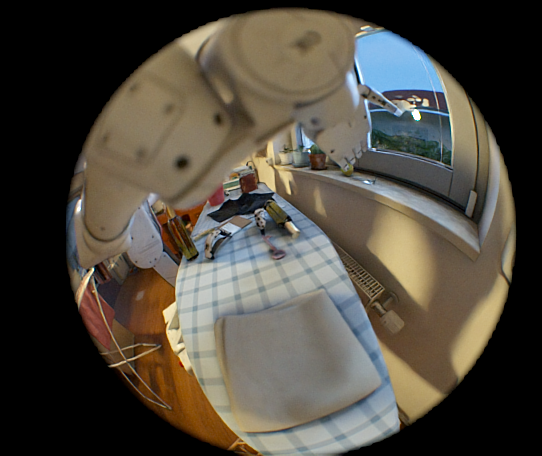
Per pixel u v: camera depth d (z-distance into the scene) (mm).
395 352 275
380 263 334
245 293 202
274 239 318
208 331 143
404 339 246
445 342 99
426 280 194
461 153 92
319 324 134
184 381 381
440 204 194
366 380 65
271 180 1172
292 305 168
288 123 65
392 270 295
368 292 299
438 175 184
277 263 253
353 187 325
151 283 1237
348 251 471
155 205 1444
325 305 149
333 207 480
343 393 59
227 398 64
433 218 151
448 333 102
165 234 1369
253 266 252
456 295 110
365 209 340
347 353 99
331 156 154
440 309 146
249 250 294
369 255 372
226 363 100
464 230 106
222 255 288
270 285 213
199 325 149
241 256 280
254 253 284
